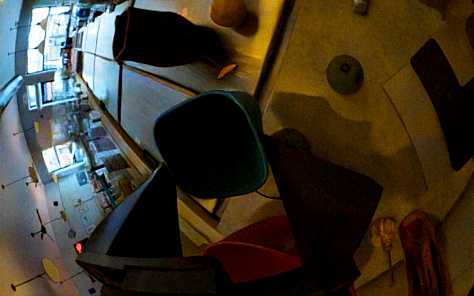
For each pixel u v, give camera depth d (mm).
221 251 285
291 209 82
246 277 304
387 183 179
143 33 210
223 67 313
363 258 216
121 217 57
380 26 127
